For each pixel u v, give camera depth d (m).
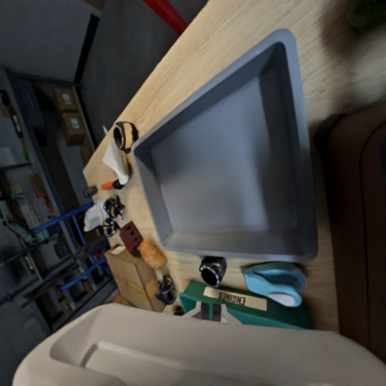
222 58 0.192
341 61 0.129
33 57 1.439
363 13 0.096
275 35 0.117
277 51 0.131
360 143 0.083
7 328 1.480
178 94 0.250
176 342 0.075
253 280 0.234
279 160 0.187
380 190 0.068
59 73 1.761
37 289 1.737
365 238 0.091
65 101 1.873
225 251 0.227
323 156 0.147
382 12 0.088
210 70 0.207
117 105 1.665
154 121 0.302
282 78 0.148
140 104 0.311
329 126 0.130
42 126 1.576
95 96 1.902
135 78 1.373
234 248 0.223
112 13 1.299
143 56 1.239
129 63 1.361
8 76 1.368
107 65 1.565
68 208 2.181
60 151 2.181
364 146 0.080
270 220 0.217
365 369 0.056
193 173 0.279
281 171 0.189
